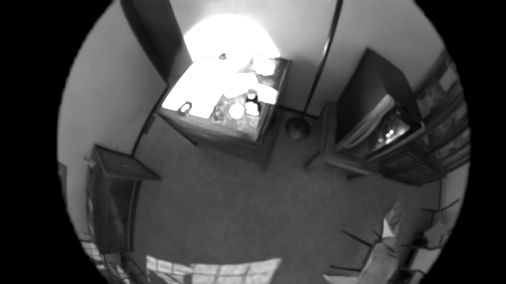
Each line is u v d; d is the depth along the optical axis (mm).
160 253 996
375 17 311
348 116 793
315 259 1027
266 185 1350
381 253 393
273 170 1401
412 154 678
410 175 928
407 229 908
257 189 1338
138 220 1138
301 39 754
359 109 640
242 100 785
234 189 1341
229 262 1045
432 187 1026
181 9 559
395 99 362
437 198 862
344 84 972
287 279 946
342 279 719
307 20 589
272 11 592
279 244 1125
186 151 1496
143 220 1151
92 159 571
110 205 710
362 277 391
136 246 954
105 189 670
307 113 1555
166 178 1379
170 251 1034
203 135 952
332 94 1143
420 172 766
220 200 1301
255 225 1208
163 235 1110
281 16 617
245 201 1297
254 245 1128
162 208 1242
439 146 387
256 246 1123
